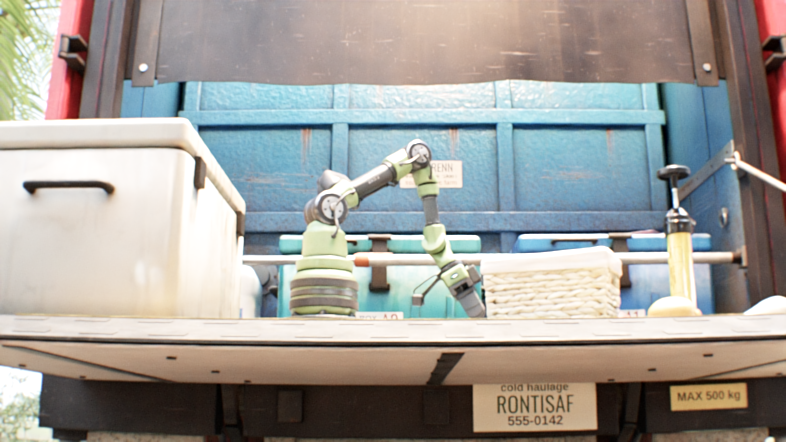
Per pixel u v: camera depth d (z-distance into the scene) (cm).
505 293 149.0
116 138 148.0
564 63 241.0
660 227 293.6
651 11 245.5
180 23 246.2
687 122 285.3
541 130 306.3
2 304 140.1
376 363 129.6
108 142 148.1
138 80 241.5
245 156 304.9
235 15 246.5
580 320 123.6
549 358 122.1
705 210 267.9
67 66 233.9
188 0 248.3
